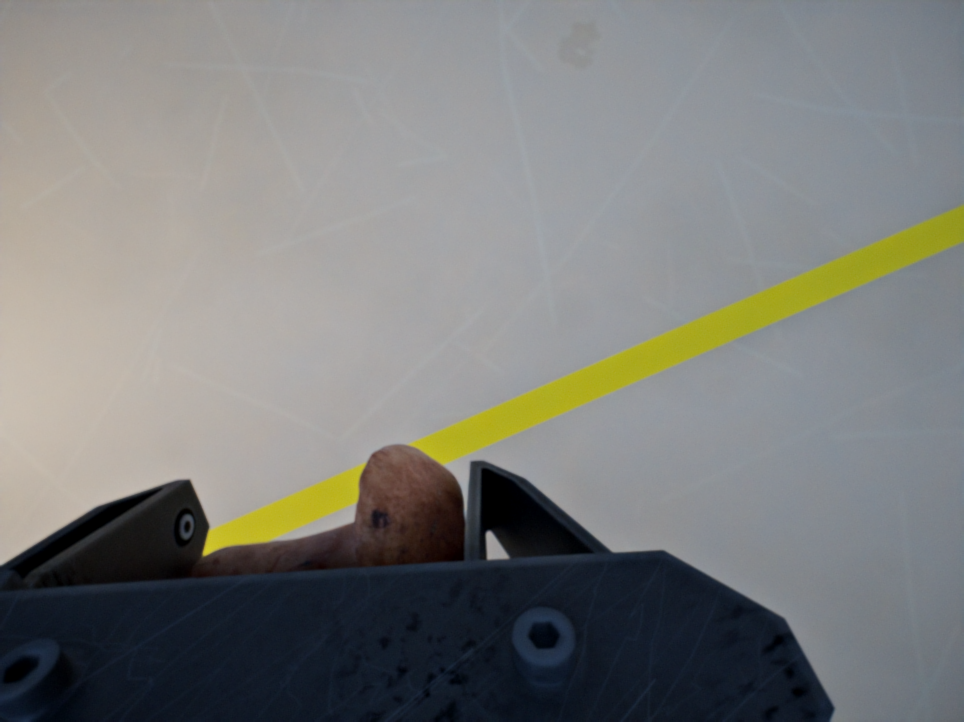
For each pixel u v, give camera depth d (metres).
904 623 0.371
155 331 0.399
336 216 0.400
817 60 0.395
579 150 0.397
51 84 0.413
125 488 0.394
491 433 0.387
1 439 0.399
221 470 0.392
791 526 0.377
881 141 0.390
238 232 0.402
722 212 0.391
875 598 0.372
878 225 0.386
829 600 0.373
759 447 0.381
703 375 0.385
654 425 0.384
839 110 0.392
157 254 0.403
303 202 0.401
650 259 0.390
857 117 0.391
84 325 0.401
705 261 0.389
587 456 0.384
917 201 0.387
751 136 0.393
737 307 0.386
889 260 0.385
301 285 0.398
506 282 0.393
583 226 0.393
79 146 0.409
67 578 0.084
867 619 0.372
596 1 0.402
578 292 0.391
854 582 0.373
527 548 0.109
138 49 0.412
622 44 0.400
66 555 0.085
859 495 0.377
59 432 0.398
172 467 0.393
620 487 0.382
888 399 0.380
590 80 0.399
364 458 0.389
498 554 0.382
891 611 0.372
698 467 0.381
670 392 0.385
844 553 0.375
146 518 0.103
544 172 0.397
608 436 0.384
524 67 0.401
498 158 0.398
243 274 0.400
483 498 0.114
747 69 0.396
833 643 0.372
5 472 0.397
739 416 0.382
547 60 0.401
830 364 0.382
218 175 0.405
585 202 0.394
